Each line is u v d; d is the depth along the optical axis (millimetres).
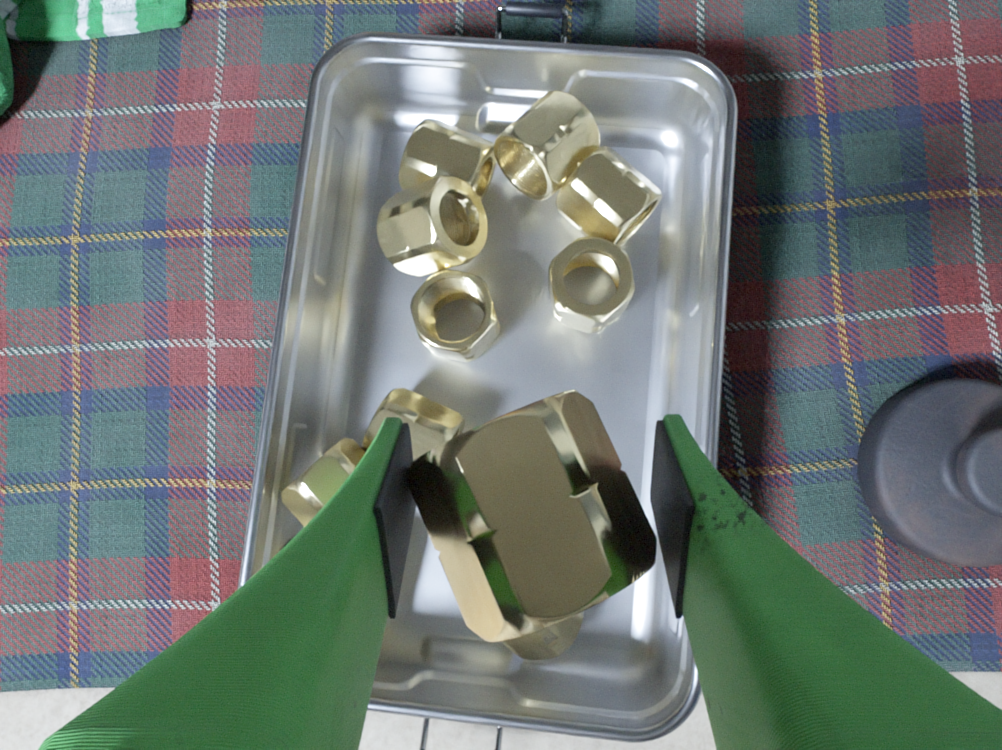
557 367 316
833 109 326
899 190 320
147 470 319
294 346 284
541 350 317
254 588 86
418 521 310
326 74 291
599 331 311
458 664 290
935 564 298
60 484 320
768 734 71
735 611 83
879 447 287
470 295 314
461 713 252
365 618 96
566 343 317
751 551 89
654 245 321
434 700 259
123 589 313
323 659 79
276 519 278
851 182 321
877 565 299
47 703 309
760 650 76
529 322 319
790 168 323
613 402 312
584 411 121
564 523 109
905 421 286
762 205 322
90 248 335
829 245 318
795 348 313
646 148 327
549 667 294
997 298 311
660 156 326
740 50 332
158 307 329
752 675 76
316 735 74
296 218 280
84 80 347
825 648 74
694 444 115
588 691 279
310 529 96
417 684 275
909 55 328
